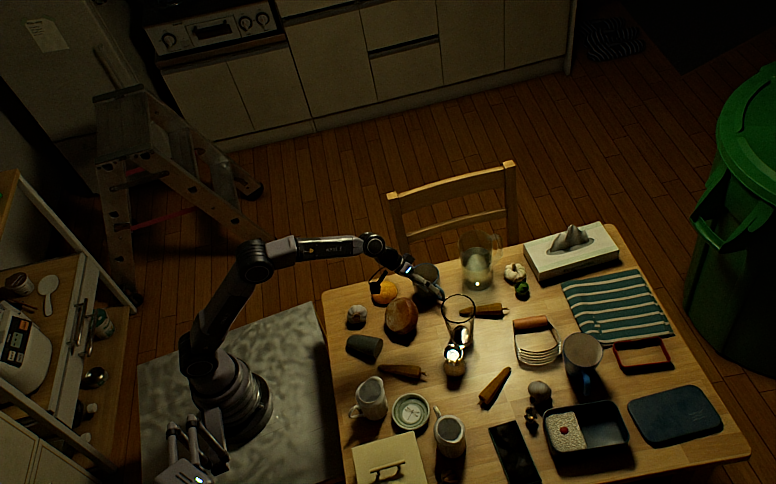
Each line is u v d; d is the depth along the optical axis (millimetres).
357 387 1714
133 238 3215
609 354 1664
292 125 3461
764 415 2211
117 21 2984
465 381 1675
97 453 2329
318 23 3026
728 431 1509
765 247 1865
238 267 1472
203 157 2987
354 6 2994
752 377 2294
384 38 3143
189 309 2871
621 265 1829
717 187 1906
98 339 2753
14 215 2981
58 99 2976
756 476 2100
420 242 2903
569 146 3141
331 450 1823
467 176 2024
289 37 3053
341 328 1840
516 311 1785
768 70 2007
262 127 3407
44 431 2155
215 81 3160
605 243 1822
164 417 1979
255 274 1472
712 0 3825
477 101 3471
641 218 2795
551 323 1744
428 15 3095
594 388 1613
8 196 2166
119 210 2573
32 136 3312
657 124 3138
